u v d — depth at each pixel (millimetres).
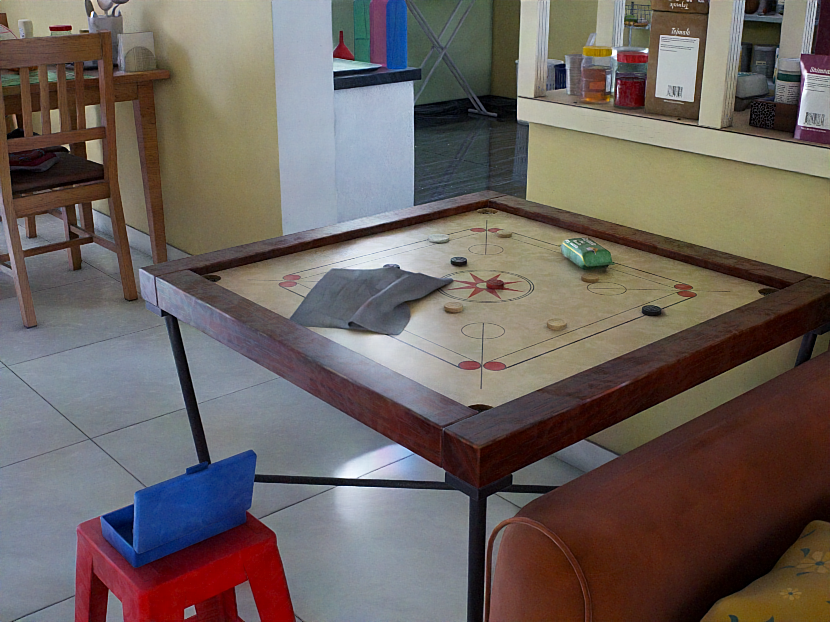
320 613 1909
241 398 2787
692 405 2121
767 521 1278
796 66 1812
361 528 2181
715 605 1053
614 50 2243
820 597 1017
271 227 3257
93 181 3510
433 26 6807
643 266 1836
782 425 1345
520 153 5809
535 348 1478
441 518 2218
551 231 2048
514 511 2244
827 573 1062
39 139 3179
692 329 1499
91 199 3378
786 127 1835
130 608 1273
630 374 1348
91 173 3390
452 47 6970
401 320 1582
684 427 1341
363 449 2513
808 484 1335
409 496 2304
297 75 3087
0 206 3185
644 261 1863
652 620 1141
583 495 1169
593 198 2195
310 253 1912
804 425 1360
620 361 1389
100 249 4087
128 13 3677
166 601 1267
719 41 1827
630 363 1382
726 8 1800
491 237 2009
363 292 1694
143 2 3568
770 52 5410
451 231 2049
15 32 4586
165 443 2543
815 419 1377
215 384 2873
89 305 3478
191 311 1654
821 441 1360
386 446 2527
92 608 1457
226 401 2769
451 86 7062
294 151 3157
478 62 7168
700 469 1235
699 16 1888
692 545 1172
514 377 1383
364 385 1318
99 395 2805
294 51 3057
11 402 2763
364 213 3628
